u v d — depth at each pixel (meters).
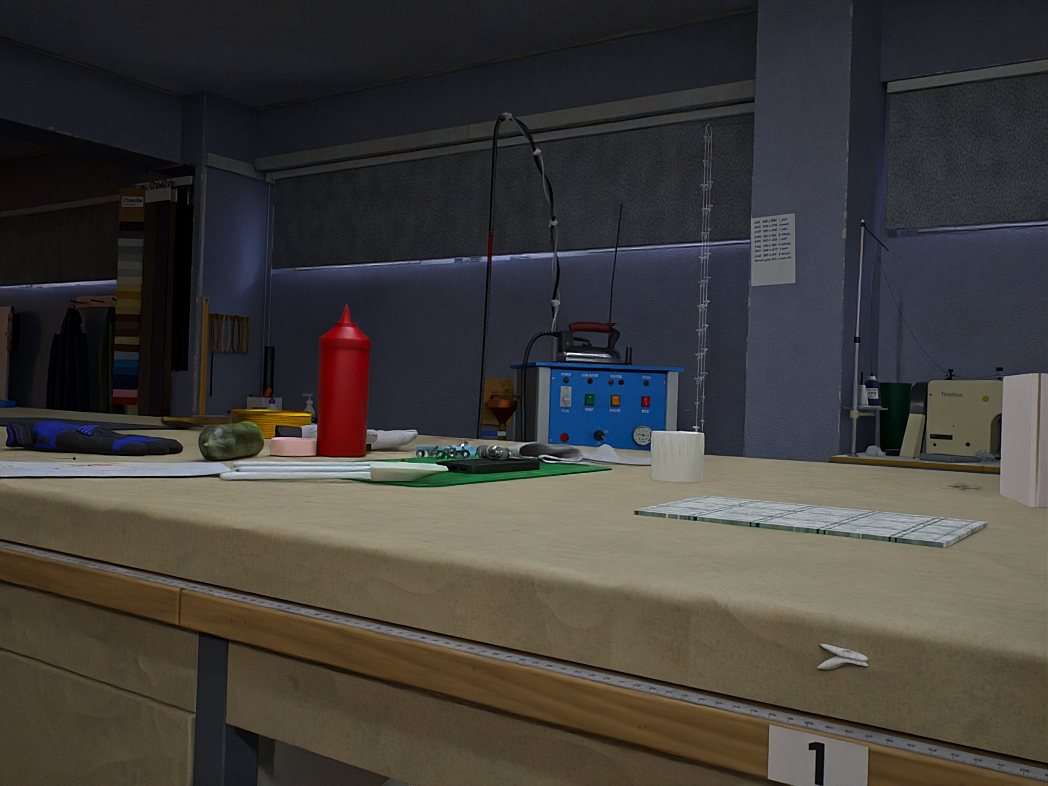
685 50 3.570
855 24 2.924
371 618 0.697
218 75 4.381
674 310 3.653
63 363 5.836
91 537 0.883
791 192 2.984
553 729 0.637
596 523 0.834
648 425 3.173
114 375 4.770
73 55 4.176
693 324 3.608
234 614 0.735
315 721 0.759
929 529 0.837
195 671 0.844
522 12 3.536
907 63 3.129
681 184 3.590
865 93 3.033
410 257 4.323
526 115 3.961
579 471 1.356
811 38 2.962
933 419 2.862
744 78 3.439
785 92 3.003
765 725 0.502
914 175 3.132
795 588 0.571
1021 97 2.962
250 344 4.878
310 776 0.920
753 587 0.569
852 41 2.902
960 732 0.472
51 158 5.932
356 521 0.797
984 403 2.786
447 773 0.685
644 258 3.730
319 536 0.727
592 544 0.715
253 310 4.889
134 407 4.796
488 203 4.086
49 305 6.043
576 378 3.127
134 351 4.760
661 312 3.683
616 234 3.735
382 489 1.054
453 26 3.695
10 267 6.215
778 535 0.795
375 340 4.500
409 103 4.317
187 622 0.766
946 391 2.844
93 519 0.882
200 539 0.797
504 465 1.292
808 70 2.964
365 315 4.539
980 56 3.007
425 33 3.778
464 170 4.162
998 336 3.030
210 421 2.484
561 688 0.572
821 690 0.510
